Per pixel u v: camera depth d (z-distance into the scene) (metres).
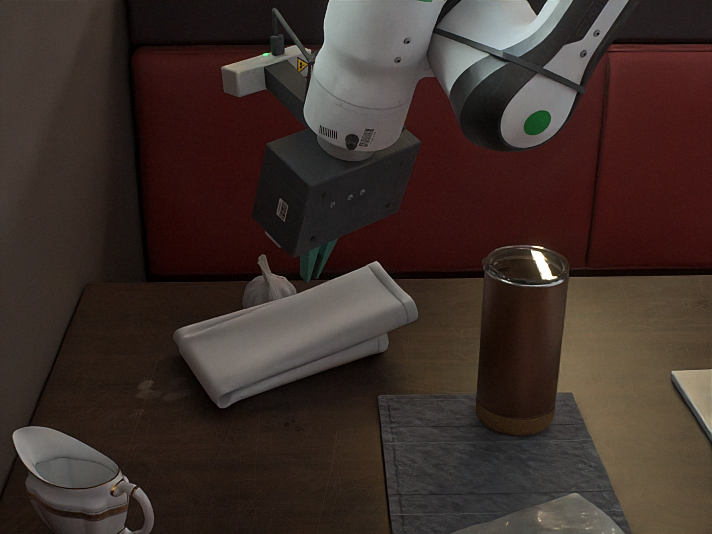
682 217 1.760
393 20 0.821
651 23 1.652
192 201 1.713
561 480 0.952
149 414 1.050
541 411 1.002
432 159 1.697
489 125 0.822
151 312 1.237
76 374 1.115
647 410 1.060
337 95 0.876
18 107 1.022
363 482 0.956
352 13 0.827
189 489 0.945
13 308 0.998
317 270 1.067
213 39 1.637
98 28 1.418
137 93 1.645
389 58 0.844
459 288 1.296
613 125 1.685
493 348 0.982
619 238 1.773
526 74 0.799
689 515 0.915
